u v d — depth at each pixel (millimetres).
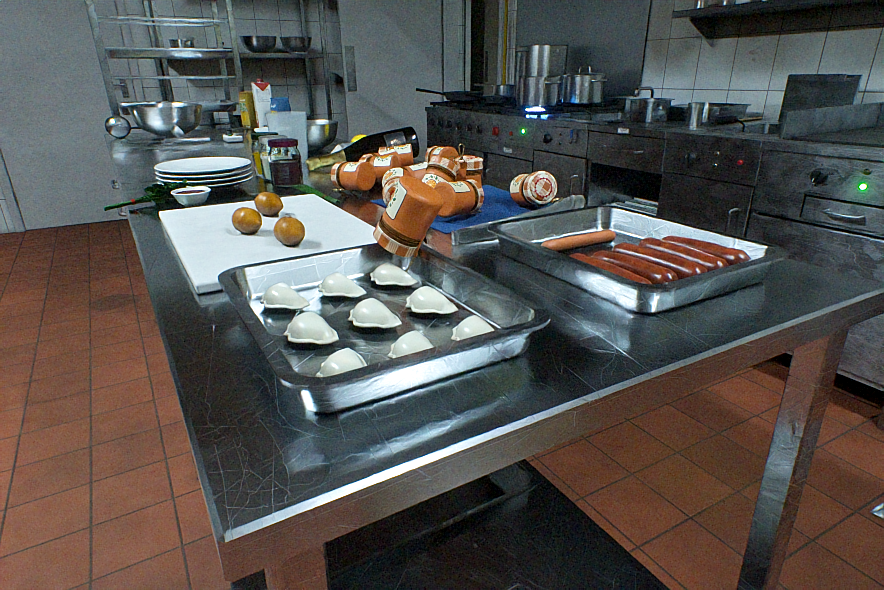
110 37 4212
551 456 1770
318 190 1300
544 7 3822
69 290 3167
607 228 944
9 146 4129
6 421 2001
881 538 1469
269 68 4804
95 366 2354
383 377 464
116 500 1625
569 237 842
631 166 2526
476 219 1030
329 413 460
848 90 2291
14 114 4086
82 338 2601
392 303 668
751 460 1747
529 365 529
